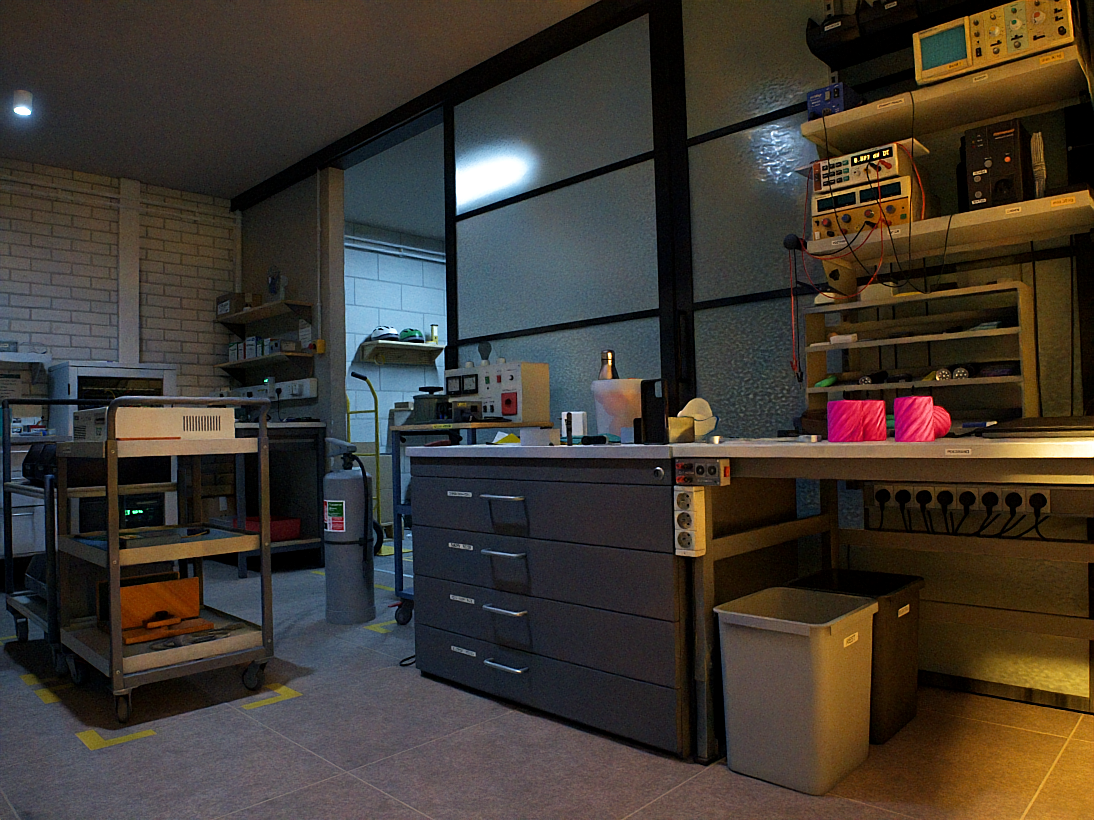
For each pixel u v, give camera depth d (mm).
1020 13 1623
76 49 3172
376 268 6224
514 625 2085
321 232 4584
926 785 1552
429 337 6588
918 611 1929
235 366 5123
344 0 2919
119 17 2947
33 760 1753
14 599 2738
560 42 3141
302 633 2948
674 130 2750
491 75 3425
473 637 2216
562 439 2175
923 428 1476
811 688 1529
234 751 1822
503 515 2116
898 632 1825
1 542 3738
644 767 1701
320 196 4596
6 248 4351
